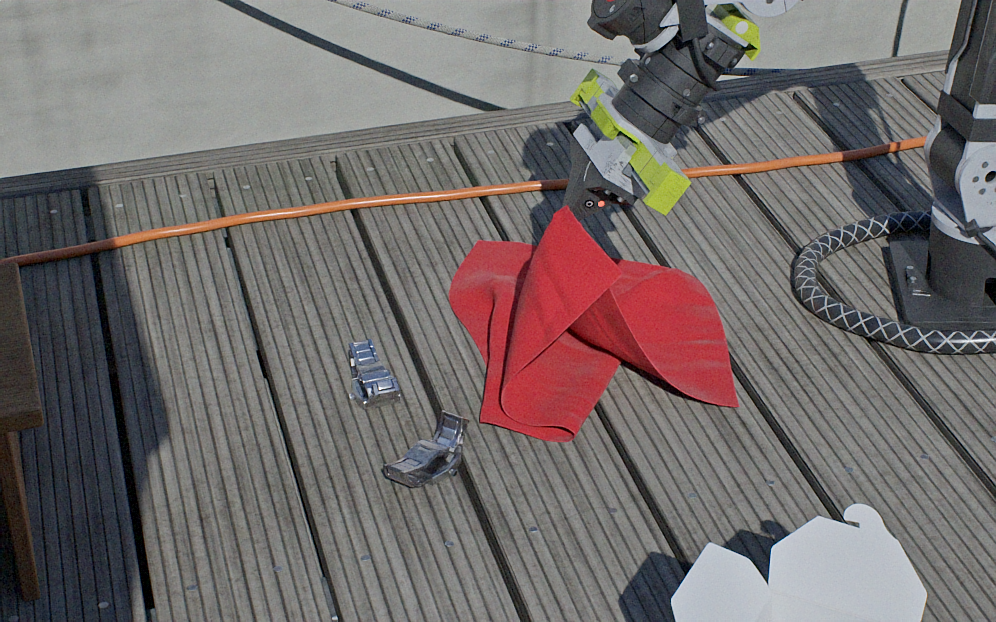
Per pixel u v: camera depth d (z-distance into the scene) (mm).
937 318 1636
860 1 2527
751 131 1997
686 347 1635
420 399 1581
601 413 1574
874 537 1188
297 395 1592
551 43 2412
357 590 1372
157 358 1648
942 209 1659
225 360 1642
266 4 2255
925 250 1737
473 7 2343
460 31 2157
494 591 1366
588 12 2399
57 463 1518
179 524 1445
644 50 1476
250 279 1761
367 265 1777
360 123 2413
